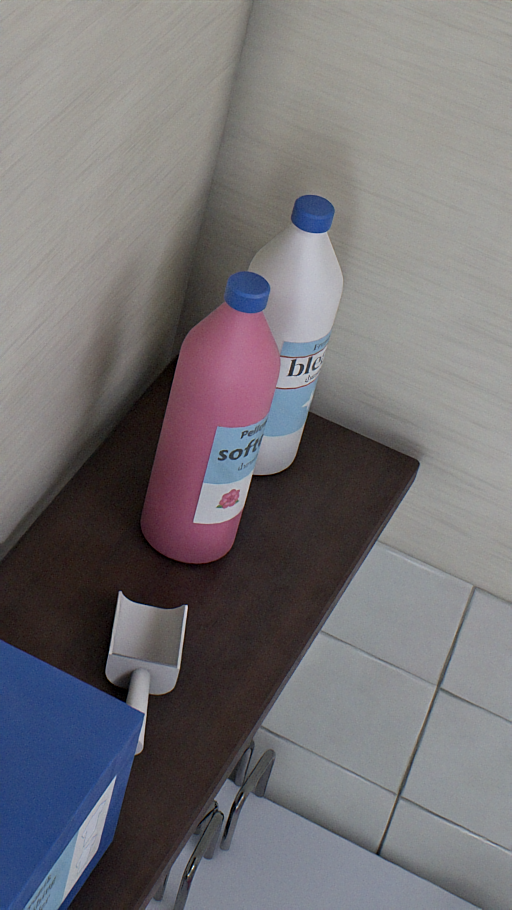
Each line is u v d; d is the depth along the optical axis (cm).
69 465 183.8
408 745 207.2
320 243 173.5
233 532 174.4
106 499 179.1
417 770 208.1
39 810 135.5
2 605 167.4
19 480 172.3
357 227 184.2
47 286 159.5
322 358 179.6
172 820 152.8
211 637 168.0
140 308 184.6
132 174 167.7
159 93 165.8
